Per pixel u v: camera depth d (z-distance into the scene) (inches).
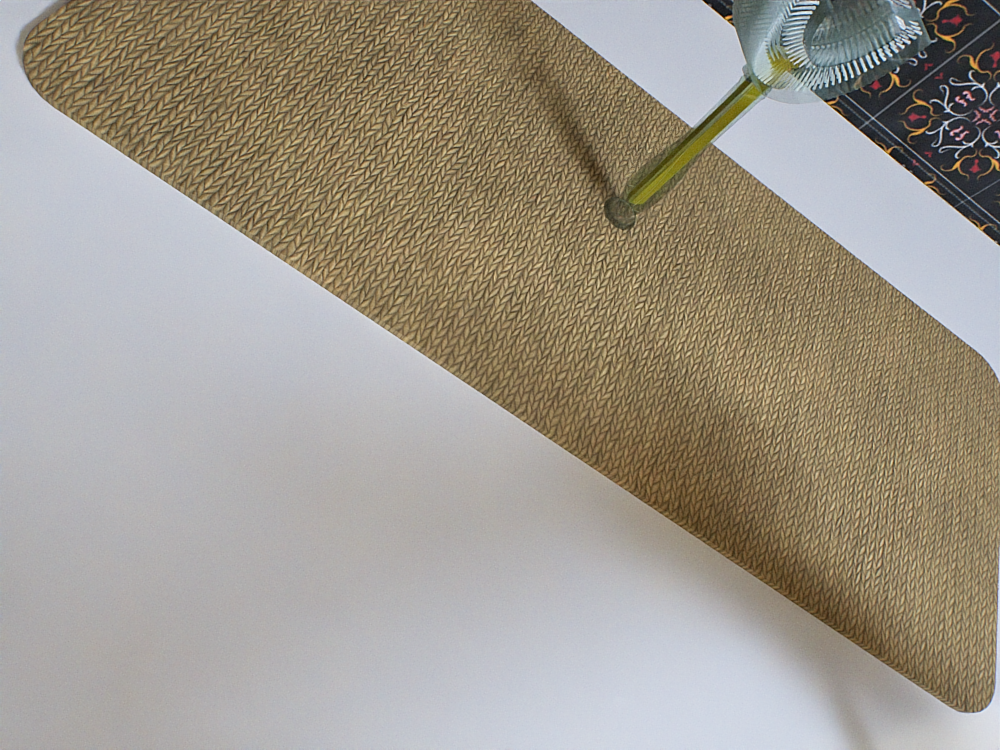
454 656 12.30
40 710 9.77
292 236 13.71
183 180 13.20
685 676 14.00
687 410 16.24
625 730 13.10
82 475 10.97
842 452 17.84
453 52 17.24
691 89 20.94
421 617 12.31
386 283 14.19
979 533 18.87
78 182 12.56
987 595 18.14
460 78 17.03
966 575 18.09
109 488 11.06
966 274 23.50
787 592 15.56
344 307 13.81
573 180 17.37
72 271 11.98
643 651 13.81
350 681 11.49
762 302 18.62
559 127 17.83
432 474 13.33
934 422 19.77
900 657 16.22
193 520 11.38
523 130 17.28
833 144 23.02
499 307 15.11
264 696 10.92
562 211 16.85
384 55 16.31
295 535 11.94
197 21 14.56
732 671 14.47
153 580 10.86
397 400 13.57
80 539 10.67
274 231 13.59
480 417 14.18
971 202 24.38
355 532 12.36
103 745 9.92
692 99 20.79
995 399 21.35
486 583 13.00
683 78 20.97
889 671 16.16
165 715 10.32
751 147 21.14
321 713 11.15
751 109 21.84
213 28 14.66
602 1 20.69
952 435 19.89
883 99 23.06
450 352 14.23
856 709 15.40
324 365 13.22
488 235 15.68
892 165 24.05
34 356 11.29
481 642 12.58
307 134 14.68
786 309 18.91
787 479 16.75
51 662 10.01
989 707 17.02
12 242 11.76
